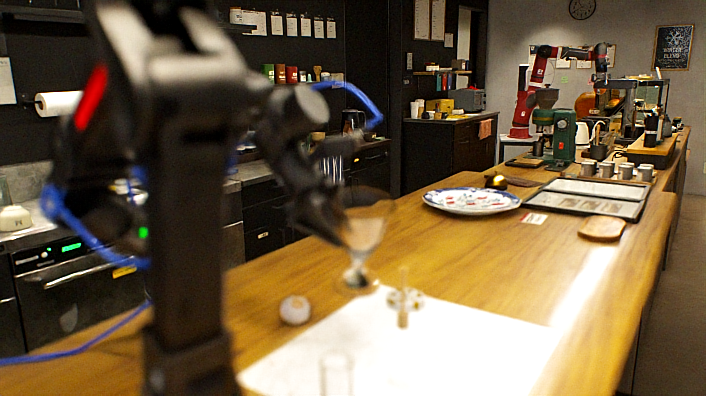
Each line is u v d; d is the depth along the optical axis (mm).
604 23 5710
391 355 793
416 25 4941
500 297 987
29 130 2262
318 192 762
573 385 713
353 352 803
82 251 1914
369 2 4817
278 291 1029
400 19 4718
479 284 1048
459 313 925
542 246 1261
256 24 3273
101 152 529
